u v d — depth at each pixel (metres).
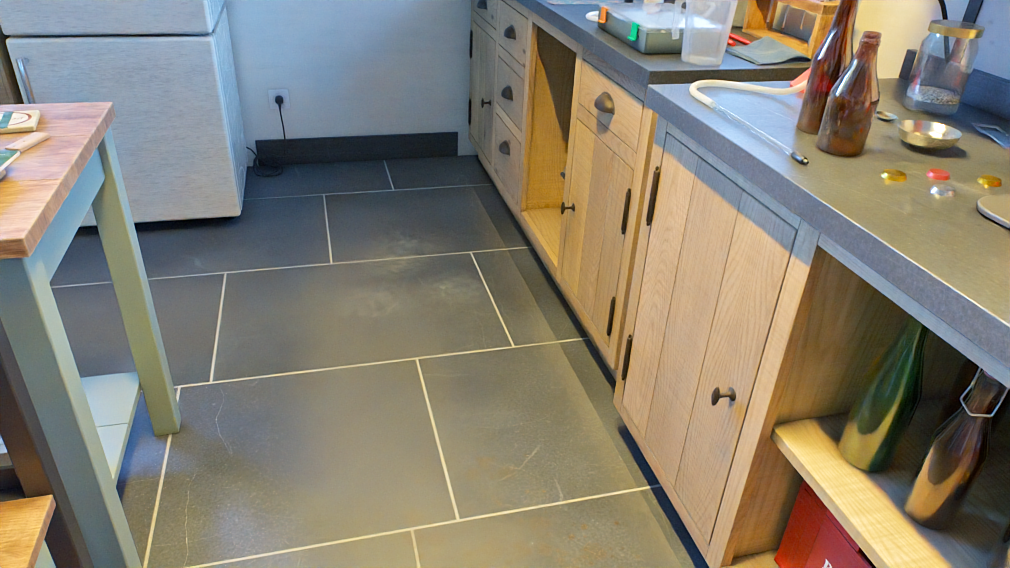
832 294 1.077
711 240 1.269
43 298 1.002
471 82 3.200
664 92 1.352
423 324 2.214
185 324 2.157
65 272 2.379
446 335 2.170
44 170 1.109
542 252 2.404
